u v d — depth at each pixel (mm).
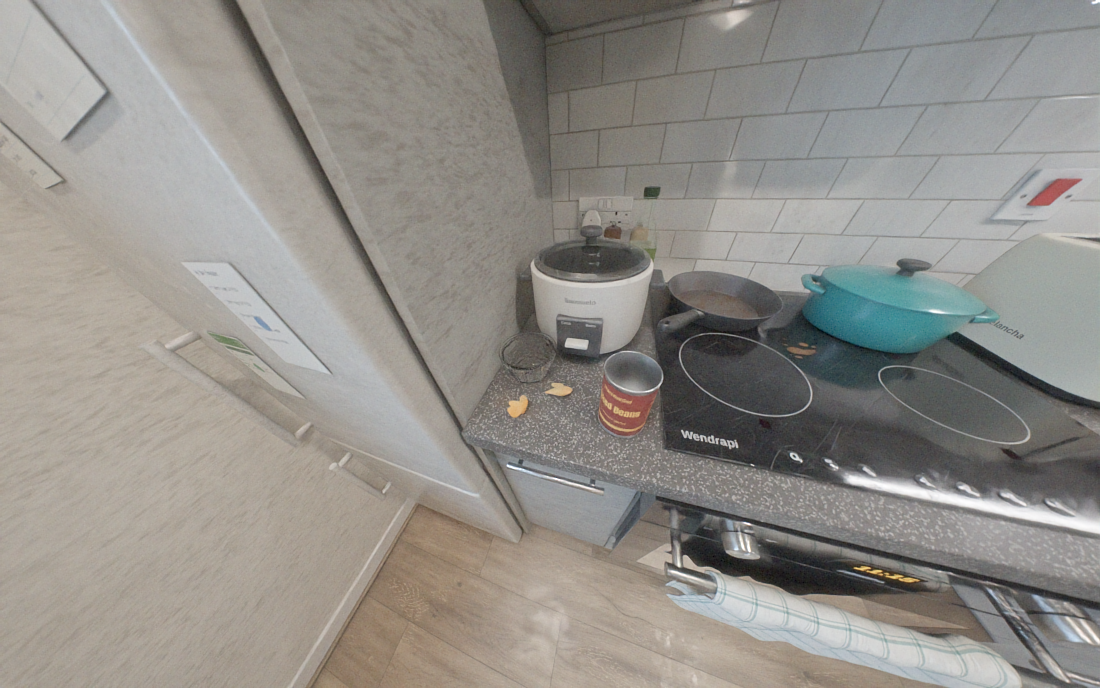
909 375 364
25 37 106
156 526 399
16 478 281
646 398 275
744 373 400
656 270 444
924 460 266
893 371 373
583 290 364
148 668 397
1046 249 331
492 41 298
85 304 317
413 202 224
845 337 432
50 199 229
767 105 424
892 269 415
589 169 580
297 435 551
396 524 974
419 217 234
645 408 291
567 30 437
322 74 141
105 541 349
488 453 472
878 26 334
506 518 715
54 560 309
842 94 387
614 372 342
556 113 526
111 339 340
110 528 353
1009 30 300
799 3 344
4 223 258
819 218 504
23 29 103
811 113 413
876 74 363
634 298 389
